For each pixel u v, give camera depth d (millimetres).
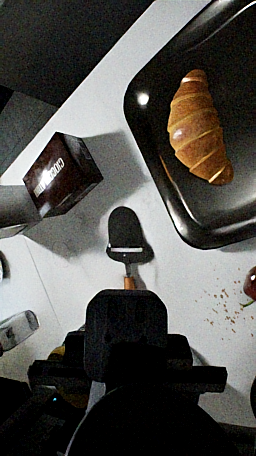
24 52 612
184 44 240
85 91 339
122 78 301
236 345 293
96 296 115
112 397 76
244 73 222
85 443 62
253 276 237
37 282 537
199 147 220
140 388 82
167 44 242
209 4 212
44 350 594
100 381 108
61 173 325
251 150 234
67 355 178
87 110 345
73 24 576
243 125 233
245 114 230
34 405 2946
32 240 509
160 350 109
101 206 371
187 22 243
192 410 77
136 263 356
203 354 324
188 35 233
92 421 68
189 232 282
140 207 330
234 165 246
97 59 724
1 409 2550
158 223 319
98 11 562
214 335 308
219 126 223
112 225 364
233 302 283
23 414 3028
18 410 2997
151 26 265
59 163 323
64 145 312
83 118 352
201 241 273
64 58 677
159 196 309
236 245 266
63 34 596
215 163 225
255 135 229
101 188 363
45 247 486
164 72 263
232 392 311
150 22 265
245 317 279
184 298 322
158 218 317
